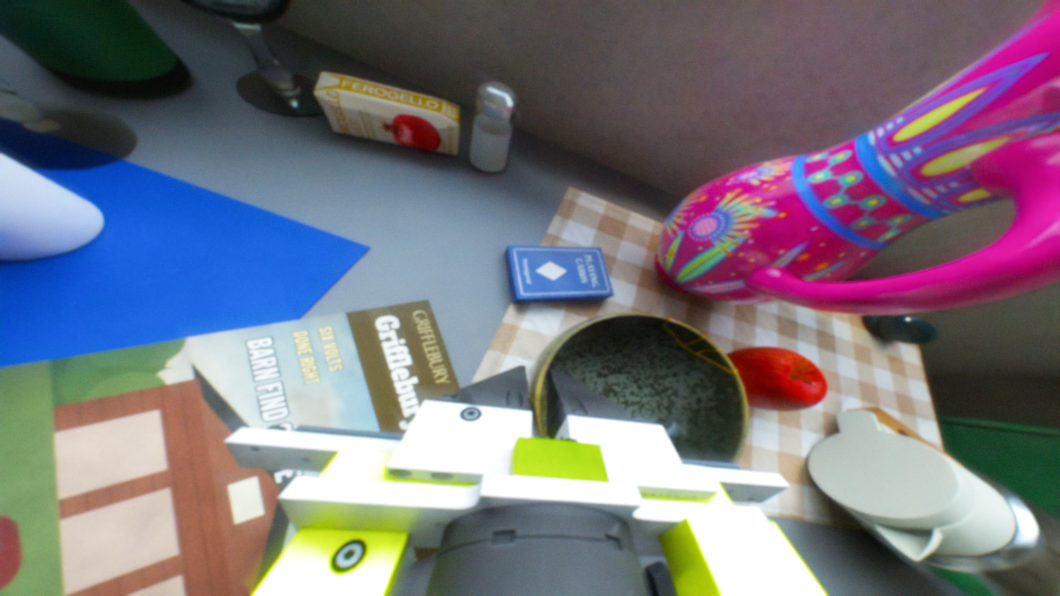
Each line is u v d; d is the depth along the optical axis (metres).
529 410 0.117
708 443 0.206
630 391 0.236
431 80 0.320
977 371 0.755
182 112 0.220
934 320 0.563
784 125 0.282
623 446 0.106
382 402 0.188
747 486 0.113
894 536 0.210
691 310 0.306
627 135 0.331
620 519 0.080
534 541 0.066
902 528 0.215
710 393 0.226
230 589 0.142
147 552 0.138
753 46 0.231
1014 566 0.184
